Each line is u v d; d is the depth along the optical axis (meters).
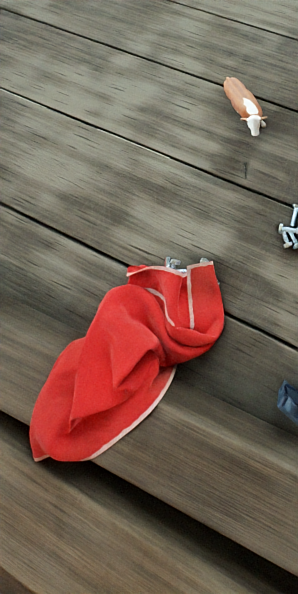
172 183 0.422
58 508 0.242
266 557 0.232
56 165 0.432
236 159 0.440
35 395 0.275
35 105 0.479
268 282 0.365
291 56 0.534
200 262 0.363
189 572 0.228
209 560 0.239
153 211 0.403
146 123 0.466
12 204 0.405
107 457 0.257
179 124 0.466
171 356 0.323
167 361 0.323
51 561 0.230
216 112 0.478
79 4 0.590
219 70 0.517
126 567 0.229
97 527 0.238
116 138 0.453
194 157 0.441
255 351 0.333
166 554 0.233
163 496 0.246
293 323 0.345
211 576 0.230
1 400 0.273
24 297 0.354
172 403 0.278
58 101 0.483
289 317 0.348
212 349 0.333
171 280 0.335
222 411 0.293
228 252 0.380
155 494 0.247
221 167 0.434
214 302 0.349
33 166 0.431
